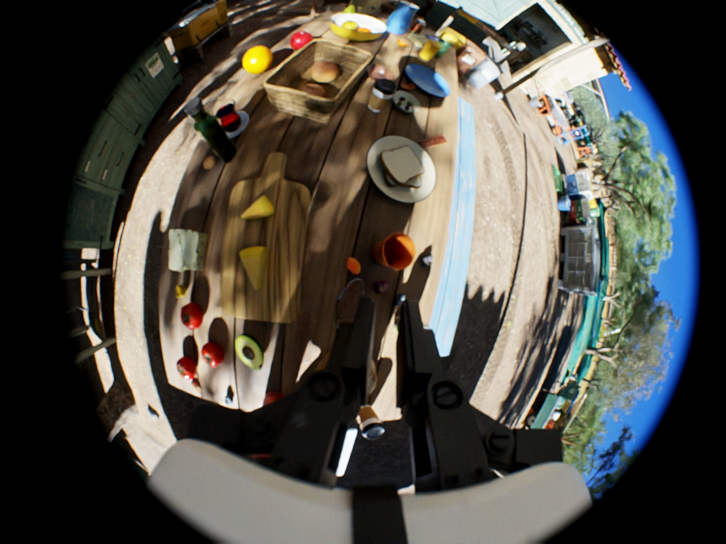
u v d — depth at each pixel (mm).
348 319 441
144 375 562
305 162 402
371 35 360
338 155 428
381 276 480
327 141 416
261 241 364
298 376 413
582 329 4176
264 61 263
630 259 7357
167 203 724
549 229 2254
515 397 2225
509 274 1802
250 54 219
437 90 530
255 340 354
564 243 2594
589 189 1916
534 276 2053
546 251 2203
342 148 430
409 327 65
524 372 2209
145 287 662
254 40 697
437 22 1366
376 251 423
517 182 1875
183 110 624
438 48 431
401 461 1469
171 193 730
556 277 2426
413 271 511
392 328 496
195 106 133
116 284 485
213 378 327
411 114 495
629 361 2111
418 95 503
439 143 519
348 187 442
